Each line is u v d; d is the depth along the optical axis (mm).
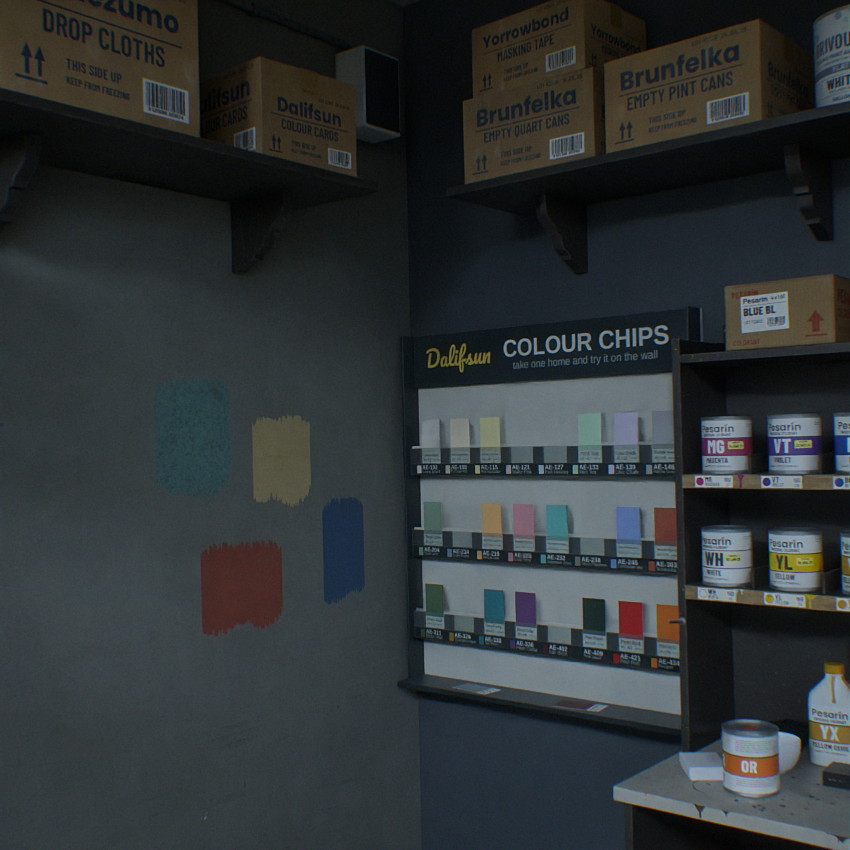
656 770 2219
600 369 2725
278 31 2800
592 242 2772
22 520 2216
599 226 2759
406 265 3170
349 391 2971
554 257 2848
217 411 2614
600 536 2709
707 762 2176
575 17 2435
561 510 2778
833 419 2348
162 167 2310
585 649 2725
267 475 2732
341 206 2965
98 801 2336
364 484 3008
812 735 2233
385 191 3107
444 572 3080
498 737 2974
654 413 2605
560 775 2844
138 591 2428
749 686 2474
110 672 2367
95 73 2005
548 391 2848
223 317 2636
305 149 2413
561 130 2462
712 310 2560
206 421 2587
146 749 2434
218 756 2590
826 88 2093
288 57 2825
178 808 2497
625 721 2565
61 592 2280
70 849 2281
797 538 2186
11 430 2202
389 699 3066
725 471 2283
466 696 2875
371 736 3004
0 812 2164
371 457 3033
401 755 3099
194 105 2184
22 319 2227
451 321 3074
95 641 2340
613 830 2741
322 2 2928
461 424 2989
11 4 1874
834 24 2076
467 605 3027
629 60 2345
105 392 2375
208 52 2621
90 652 2330
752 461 2245
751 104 2163
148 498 2455
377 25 3098
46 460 2261
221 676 2603
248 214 2618
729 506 2503
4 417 2191
